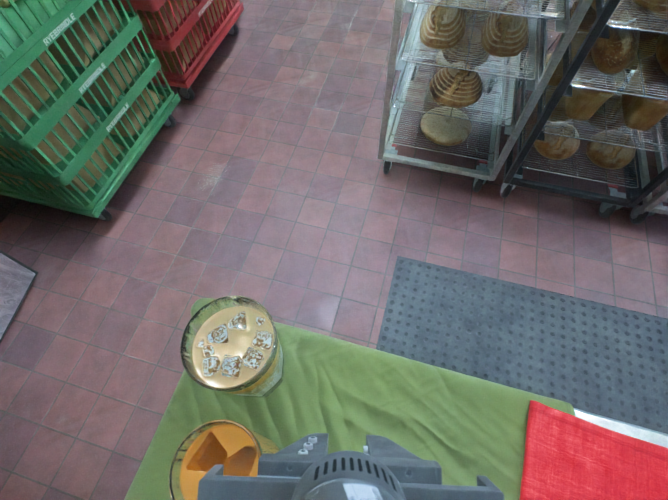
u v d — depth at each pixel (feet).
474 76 4.403
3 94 3.603
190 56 6.181
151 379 4.437
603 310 4.641
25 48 3.701
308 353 1.560
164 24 5.441
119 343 4.661
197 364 1.165
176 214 5.590
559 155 4.788
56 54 4.474
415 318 4.665
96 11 4.345
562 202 5.483
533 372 4.311
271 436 1.415
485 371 4.333
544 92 4.683
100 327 4.769
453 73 4.415
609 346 4.427
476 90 4.447
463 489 0.574
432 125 5.113
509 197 5.555
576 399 4.158
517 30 3.879
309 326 4.692
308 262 5.131
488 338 4.517
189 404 1.472
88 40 4.353
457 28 4.040
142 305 4.898
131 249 5.318
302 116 6.524
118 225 5.526
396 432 1.409
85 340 4.693
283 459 0.630
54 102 4.119
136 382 4.425
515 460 1.353
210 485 0.586
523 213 5.410
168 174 5.975
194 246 5.310
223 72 7.177
